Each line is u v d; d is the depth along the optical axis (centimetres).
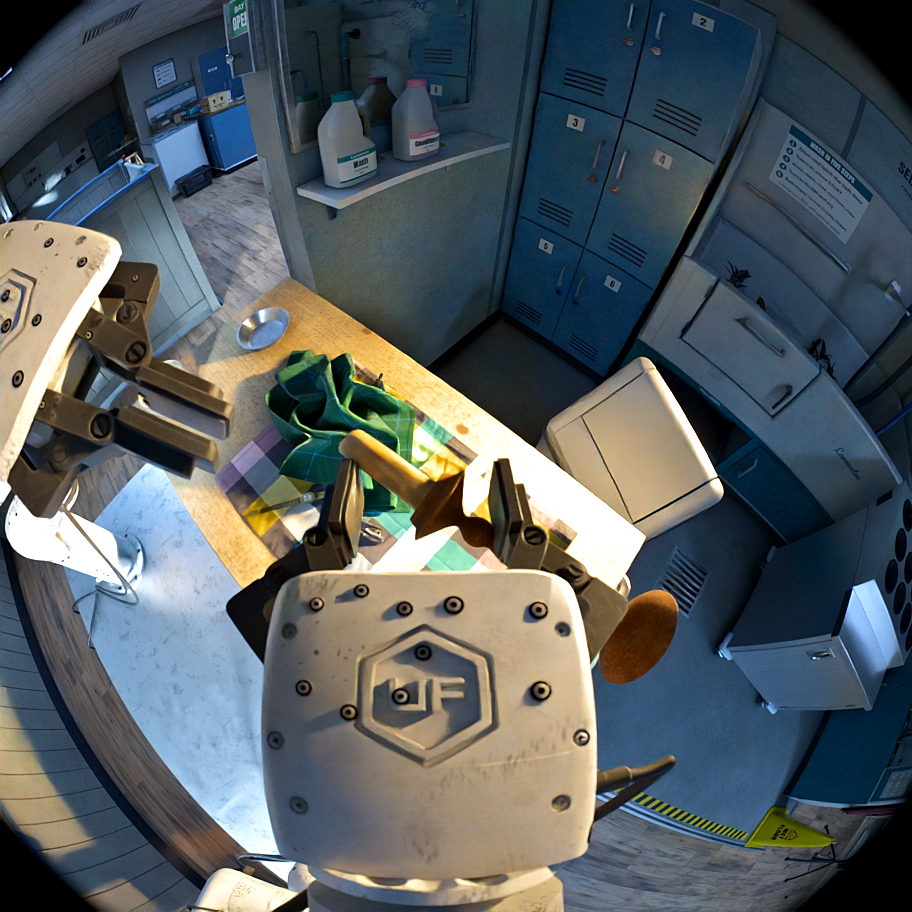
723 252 127.8
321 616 10.2
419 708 8.3
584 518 50.4
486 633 10.0
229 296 196.7
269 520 48.4
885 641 44.5
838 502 91.4
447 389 59.0
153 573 54.4
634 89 61.5
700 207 91.3
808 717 90.7
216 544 46.3
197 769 38.3
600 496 75.3
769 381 95.7
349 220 76.7
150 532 57.8
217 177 302.7
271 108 42.3
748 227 111.1
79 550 38.6
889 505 58.1
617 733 104.2
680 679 112.6
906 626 38.6
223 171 303.5
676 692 110.1
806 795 50.8
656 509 66.4
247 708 45.9
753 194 97.2
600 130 80.6
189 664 47.9
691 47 37.3
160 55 183.5
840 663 53.9
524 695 8.6
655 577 132.6
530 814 6.0
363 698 8.4
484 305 165.1
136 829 51.8
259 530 47.6
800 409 90.4
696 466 61.5
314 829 5.4
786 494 115.1
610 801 8.5
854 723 57.9
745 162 88.5
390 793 6.4
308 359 59.3
